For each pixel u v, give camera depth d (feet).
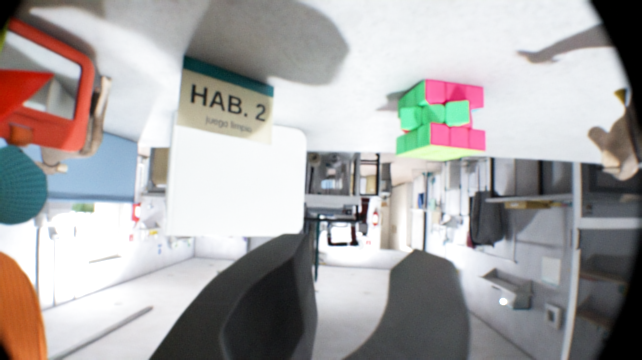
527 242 11.078
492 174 10.342
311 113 1.125
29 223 11.442
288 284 0.391
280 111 1.118
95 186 1.473
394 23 0.543
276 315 0.380
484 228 12.709
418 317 0.265
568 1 0.401
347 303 16.776
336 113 1.112
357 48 0.645
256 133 0.836
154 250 21.603
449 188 15.582
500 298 12.694
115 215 17.732
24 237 11.171
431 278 0.326
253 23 0.566
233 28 0.584
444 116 0.772
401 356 0.227
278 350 0.397
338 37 0.605
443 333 0.244
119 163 1.657
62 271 13.267
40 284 11.795
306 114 1.140
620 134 0.417
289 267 0.386
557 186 9.498
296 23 0.562
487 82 0.760
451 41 0.585
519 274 11.439
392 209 37.548
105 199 1.551
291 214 1.317
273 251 0.404
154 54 0.693
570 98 0.791
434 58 0.663
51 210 10.714
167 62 0.738
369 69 0.743
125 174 1.715
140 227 19.837
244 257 0.392
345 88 0.873
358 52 0.662
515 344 11.127
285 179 1.312
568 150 1.448
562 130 1.113
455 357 0.220
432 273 0.336
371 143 1.600
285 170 1.314
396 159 17.516
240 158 1.239
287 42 0.633
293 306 0.410
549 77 0.684
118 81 0.858
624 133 0.409
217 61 0.731
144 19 0.547
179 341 0.262
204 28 0.584
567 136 1.191
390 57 0.675
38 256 11.817
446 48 0.614
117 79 0.843
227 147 1.220
